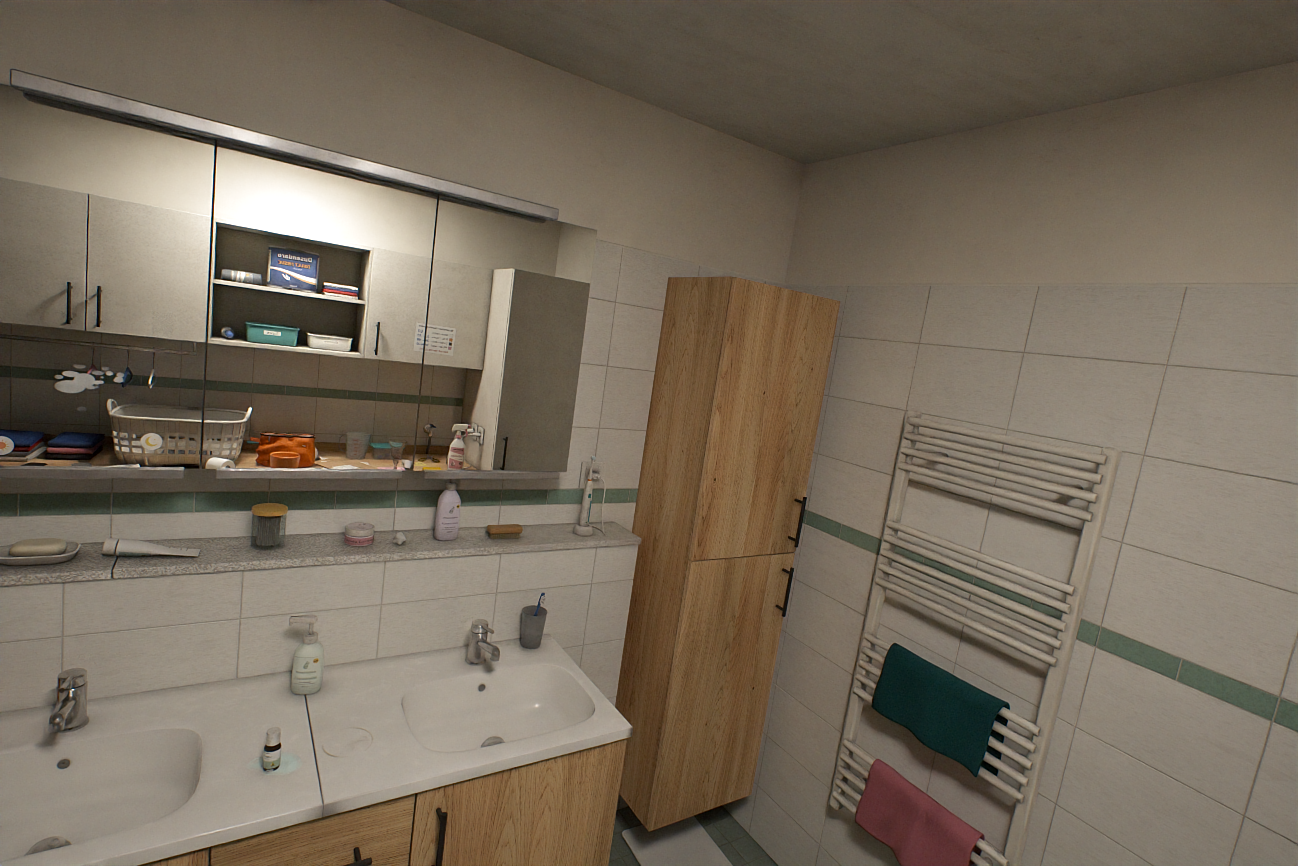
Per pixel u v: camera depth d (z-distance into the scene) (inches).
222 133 47.65
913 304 74.18
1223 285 50.94
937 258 72.15
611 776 58.49
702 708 80.08
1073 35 48.95
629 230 77.17
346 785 46.26
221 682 56.09
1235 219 50.69
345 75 58.66
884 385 76.98
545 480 77.28
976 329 67.75
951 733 63.49
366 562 61.26
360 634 62.27
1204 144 52.54
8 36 47.00
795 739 86.24
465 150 65.45
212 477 58.90
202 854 41.07
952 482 65.42
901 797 67.91
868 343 79.20
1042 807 60.31
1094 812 56.75
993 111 64.20
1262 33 45.38
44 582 48.44
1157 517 53.88
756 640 83.05
